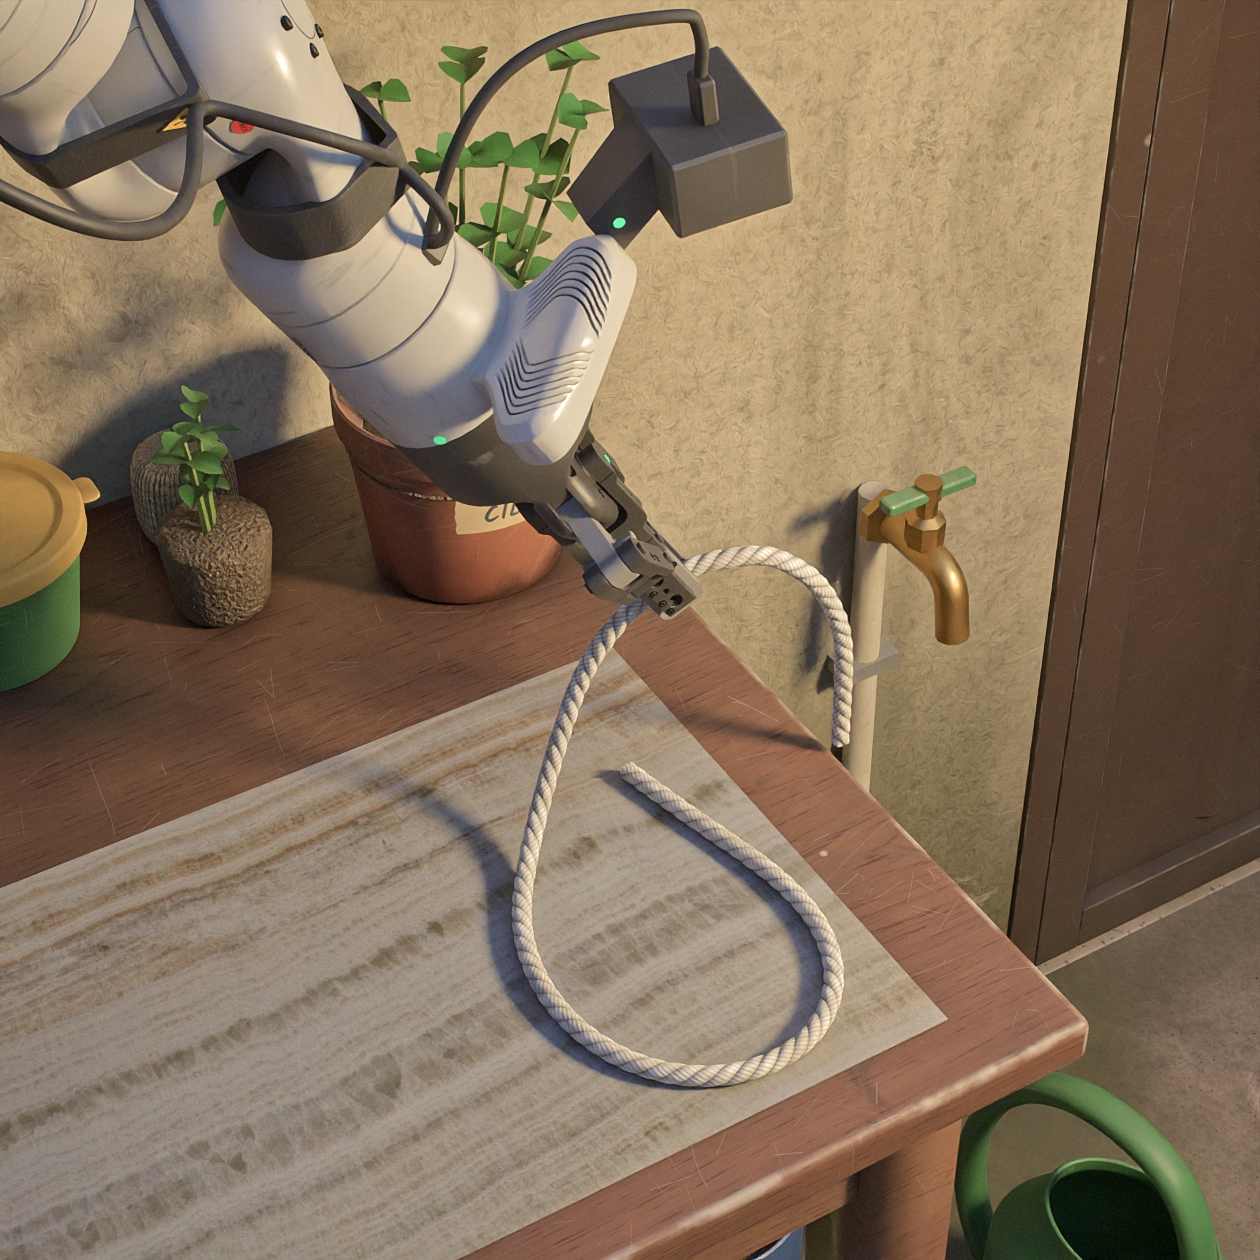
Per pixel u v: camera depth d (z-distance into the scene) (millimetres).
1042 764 1931
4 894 1097
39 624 1182
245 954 1069
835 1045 1028
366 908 1089
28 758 1165
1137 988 2104
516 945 1064
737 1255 1077
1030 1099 1679
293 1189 976
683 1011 1043
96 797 1145
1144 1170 1611
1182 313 1737
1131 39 1529
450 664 1213
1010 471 1706
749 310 1490
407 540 1220
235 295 1291
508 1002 1048
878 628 1693
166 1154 989
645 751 1163
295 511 1306
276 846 1118
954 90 1475
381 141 883
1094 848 2078
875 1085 1014
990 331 1613
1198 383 1792
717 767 1155
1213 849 2150
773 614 1661
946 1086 1014
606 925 1080
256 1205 970
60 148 780
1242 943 2141
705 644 1223
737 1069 1009
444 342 898
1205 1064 2041
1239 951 2135
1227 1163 1966
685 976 1058
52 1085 1016
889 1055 1026
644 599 1053
